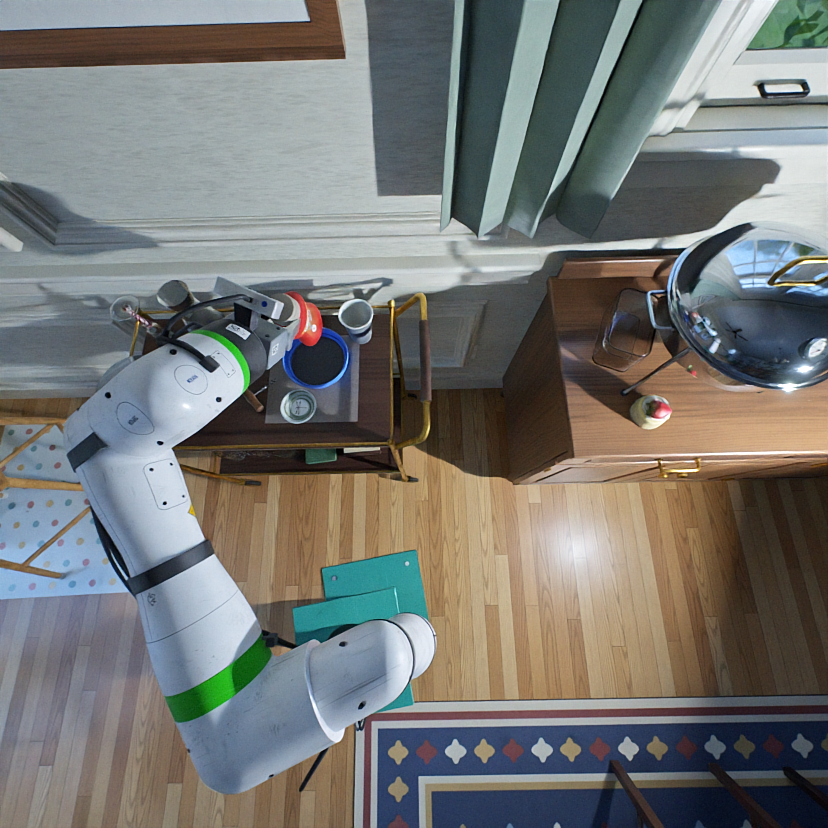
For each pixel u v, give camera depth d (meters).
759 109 0.703
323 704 0.475
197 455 1.835
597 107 0.595
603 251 0.996
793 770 1.444
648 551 1.690
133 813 1.454
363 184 0.788
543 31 0.479
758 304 0.655
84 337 1.378
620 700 1.531
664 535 1.708
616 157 0.624
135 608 1.652
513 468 1.583
